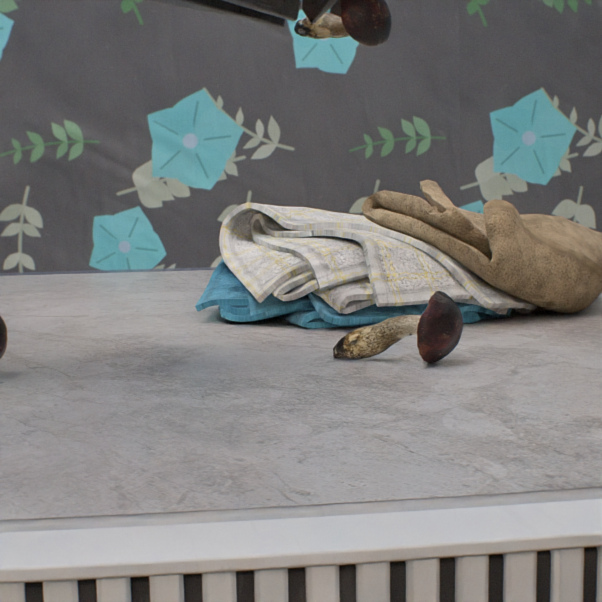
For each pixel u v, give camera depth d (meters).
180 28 1.258
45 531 0.293
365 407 0.444
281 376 0.523
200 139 1.273
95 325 0.747
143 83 1.258
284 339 0.658
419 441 0.381
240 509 0.304
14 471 0.347
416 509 0.309
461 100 1.311
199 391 0.487
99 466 0.352
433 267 0.716
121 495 0.317
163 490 0.322
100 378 0.526
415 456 0.359
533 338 0.642
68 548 0.279
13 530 0.295
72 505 0.307
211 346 0.632
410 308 0.704
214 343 0.645
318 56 1.282
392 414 0.428
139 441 0.388
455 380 0.503
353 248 0.720
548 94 1.324
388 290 0.691
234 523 0.299
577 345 0.609
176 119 1.267
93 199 1.263
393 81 1.297
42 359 0.591
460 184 1.320
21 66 1.238
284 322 0.745
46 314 0.824
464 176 1.320
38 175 1.252
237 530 0.293
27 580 0.265
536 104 1.324
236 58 1.270
